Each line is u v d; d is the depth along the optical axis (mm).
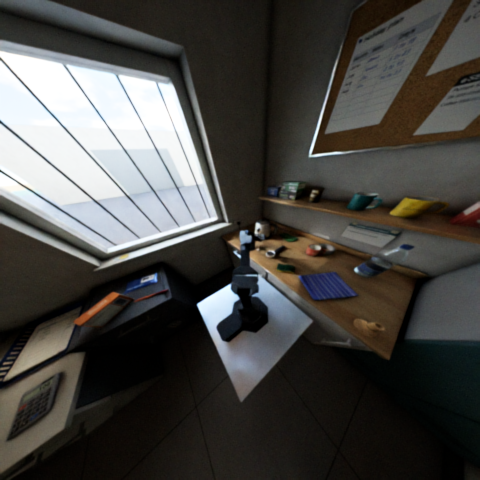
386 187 549
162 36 414
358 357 734
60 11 326
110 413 695
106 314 593
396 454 604
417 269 627
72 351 524
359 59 422
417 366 455
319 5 428
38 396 466
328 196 752
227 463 618
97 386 548
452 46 317
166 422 732
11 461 369
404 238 599
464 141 369
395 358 515
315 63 505
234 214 1126
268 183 1056
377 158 522
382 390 769
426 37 332
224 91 584
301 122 649
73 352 531
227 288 792
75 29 368
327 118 561
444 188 444
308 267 766
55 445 525
